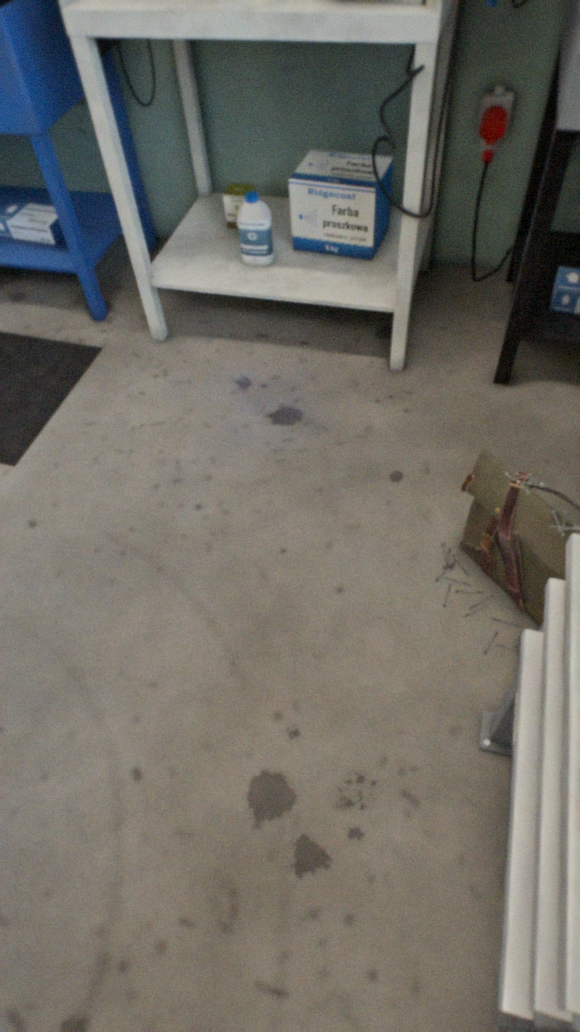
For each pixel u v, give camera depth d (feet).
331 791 4.110
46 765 4.319
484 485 4.545
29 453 6.133
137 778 4.232
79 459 6.044
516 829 2.472
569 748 1.921
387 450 5.879
